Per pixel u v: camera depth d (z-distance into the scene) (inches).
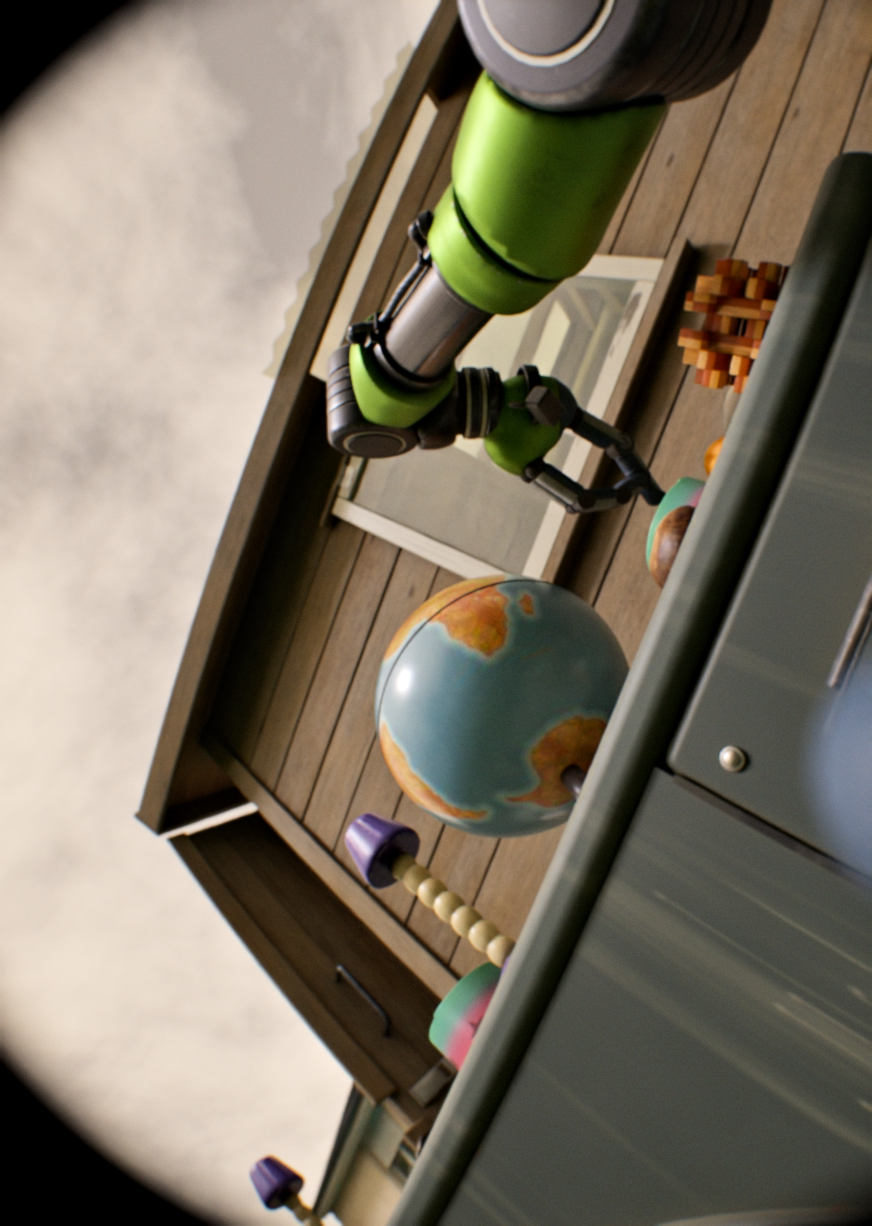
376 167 53.45
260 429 55.81
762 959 9.48
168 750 57.76
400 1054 44.06
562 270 11.98
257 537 60.68
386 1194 404.43
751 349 13.19
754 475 10.54
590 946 11.07
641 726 10.95
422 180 57.77
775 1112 8.92
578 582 41.93
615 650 22.01
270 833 63.09
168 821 60.28
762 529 10.59
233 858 58.46
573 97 8.52
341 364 18.63
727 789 10.22
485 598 21.12
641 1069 10.19
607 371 41.94
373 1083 40.93
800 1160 8.55
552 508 42.75
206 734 62.76
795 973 9.18
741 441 10.69
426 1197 11.82
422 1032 46.32
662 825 10.71
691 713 10.75
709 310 13.25
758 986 9.43
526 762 19.16
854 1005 8.64
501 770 19.13
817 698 9.67
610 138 9.63
